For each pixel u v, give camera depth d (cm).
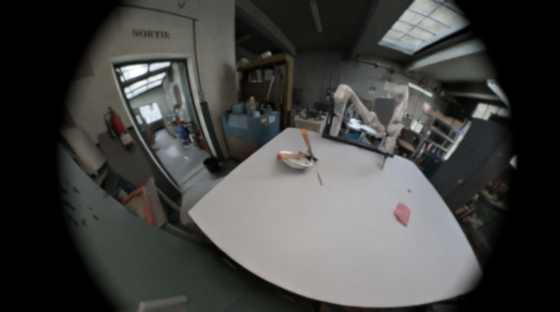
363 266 18.6
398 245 20.2
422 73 133.4
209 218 31.7
